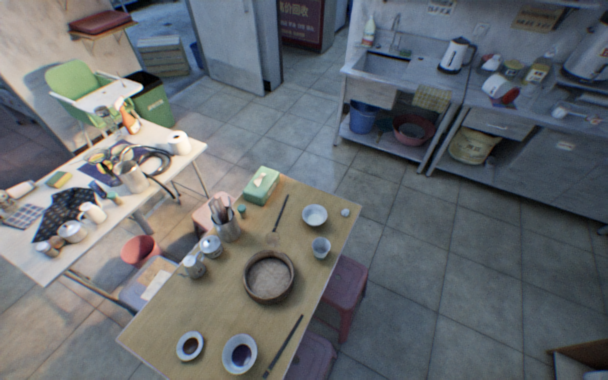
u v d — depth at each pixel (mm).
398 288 1794
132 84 1996
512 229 2110
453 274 1864
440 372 1495
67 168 1469
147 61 3365
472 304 1735
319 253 1071
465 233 2079
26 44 1869
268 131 2854
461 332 1627
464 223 2139
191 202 2229
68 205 1298
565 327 1655
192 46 3619
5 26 1750
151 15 5039
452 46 1968
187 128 2864
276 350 927
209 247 1095
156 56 3347
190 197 2262
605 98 1771
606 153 1676
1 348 1534
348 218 1287
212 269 1112
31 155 2558
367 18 2283
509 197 2320
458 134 2263
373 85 2103
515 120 1773
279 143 2731
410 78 2020
